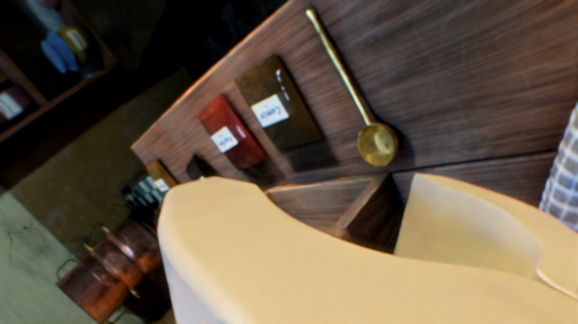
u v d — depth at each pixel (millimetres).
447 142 280
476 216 88
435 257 108
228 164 518
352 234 321
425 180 111
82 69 1233
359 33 249
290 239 58
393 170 342
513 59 200
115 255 1176
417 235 117
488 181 283
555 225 74
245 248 56
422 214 113
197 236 60
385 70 262
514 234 74
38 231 1235
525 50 193
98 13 980
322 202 436
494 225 82
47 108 1042
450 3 198
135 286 1264
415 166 321
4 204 1147
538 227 71
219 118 415
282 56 309
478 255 89
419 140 296
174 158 607
